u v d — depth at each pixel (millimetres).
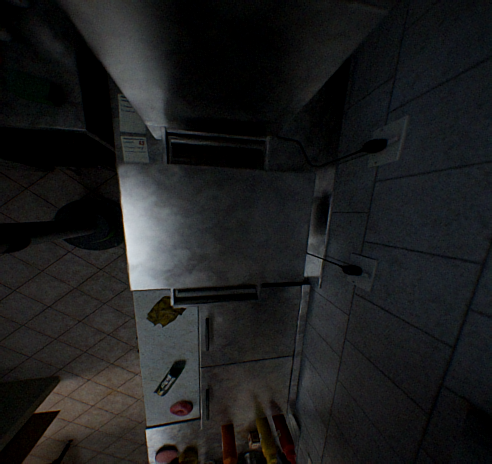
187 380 725
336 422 552
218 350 666
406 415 357
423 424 329
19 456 1134
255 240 314
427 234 322
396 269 375
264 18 186
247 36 205
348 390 504
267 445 715
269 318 674
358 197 468
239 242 309
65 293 1421
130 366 1659
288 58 234
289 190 304
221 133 461
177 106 345
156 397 717
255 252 319
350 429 498
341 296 529
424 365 327
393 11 379
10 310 1380
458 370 283
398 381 372
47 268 1360
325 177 575
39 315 1424
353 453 488
